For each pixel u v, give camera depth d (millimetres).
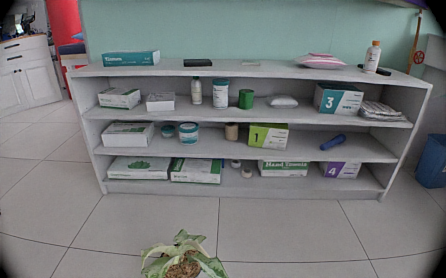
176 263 619
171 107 903
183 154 945
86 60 1279
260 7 905
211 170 1025
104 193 1076
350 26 918
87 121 912
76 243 825
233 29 955
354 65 982
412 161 1284
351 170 1054
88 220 934
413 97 828
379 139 1060
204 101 1017
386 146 1004
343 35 940
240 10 914
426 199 1041
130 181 1048
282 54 999
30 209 964
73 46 1219
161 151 958
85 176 1211
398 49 947
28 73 2098
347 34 936
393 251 792
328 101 871
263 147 991
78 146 1508
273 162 1046
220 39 978
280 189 1015
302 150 978
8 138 1607
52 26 2023
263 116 861
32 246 788
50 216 938
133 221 943
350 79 750
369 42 945
